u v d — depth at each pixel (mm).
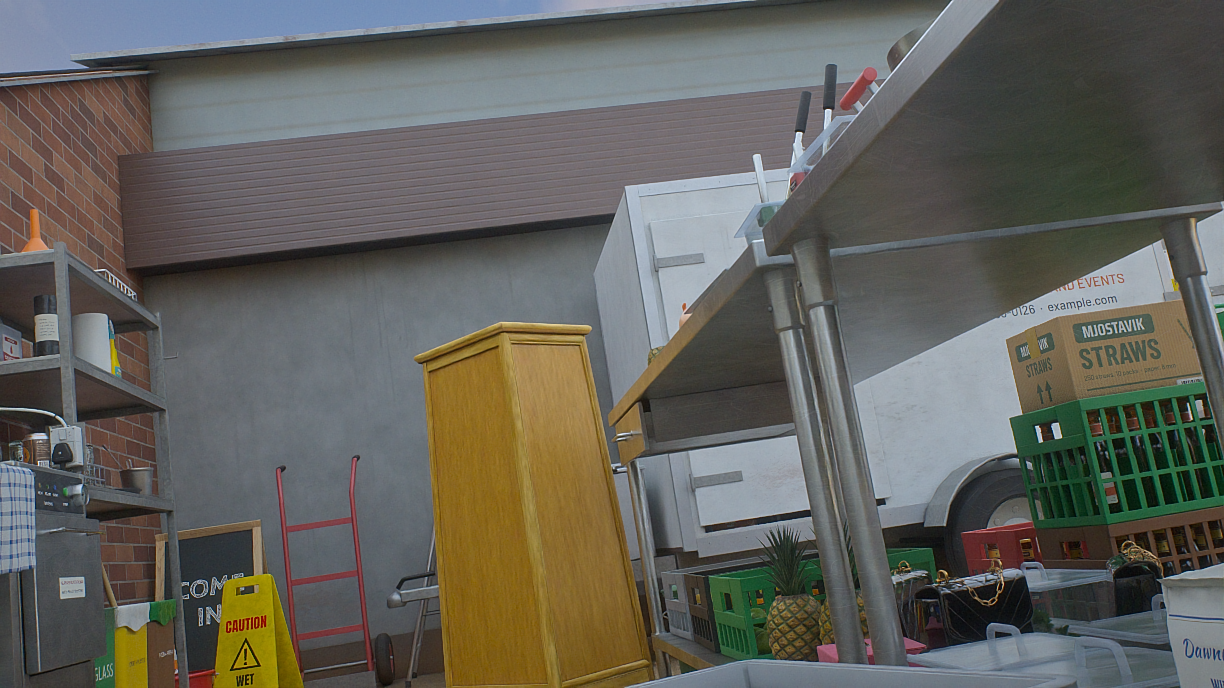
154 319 3979
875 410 4321
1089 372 2322
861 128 1017
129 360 5290
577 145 5818
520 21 6409
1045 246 1574
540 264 5950
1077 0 759
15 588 2350
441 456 3304
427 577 5087
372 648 5434
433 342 5797
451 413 3278
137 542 5052
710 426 2652
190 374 5624
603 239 6019
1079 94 952
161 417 3969
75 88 5012
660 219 4387
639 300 4418
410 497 5618
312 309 5762
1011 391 4400
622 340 5026
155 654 3566
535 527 2973
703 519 4129
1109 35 831
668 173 5842
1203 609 743
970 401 4372
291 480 5570
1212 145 1180
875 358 2543
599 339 5900
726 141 5917
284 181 5602
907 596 1912
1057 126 1031
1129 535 2232
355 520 5232
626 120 5878
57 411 3835
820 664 922
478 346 3183
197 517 5483
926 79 872
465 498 3207
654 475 4615
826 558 1391
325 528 5540
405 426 5690
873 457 4252
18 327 3795
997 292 1900
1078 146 1107
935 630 1629
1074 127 1043
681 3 6535
